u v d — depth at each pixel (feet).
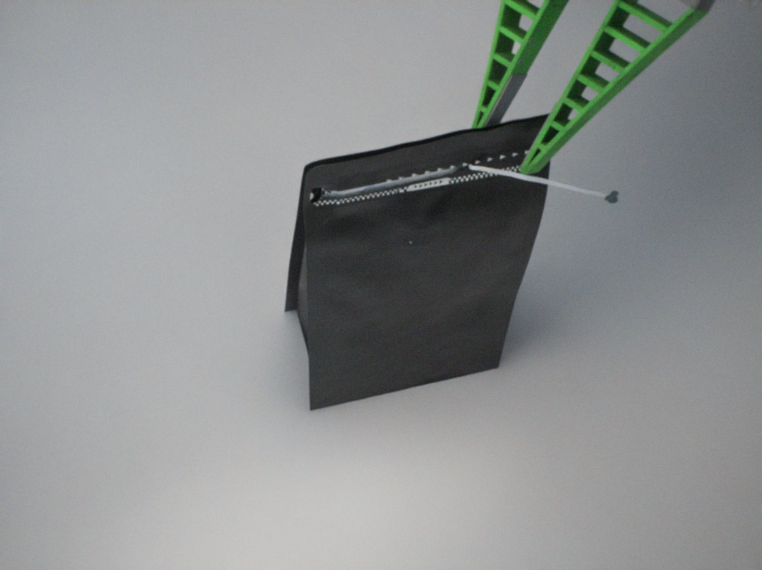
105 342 2.662
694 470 2.628
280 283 2.756
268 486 2.545
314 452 2.585
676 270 2.845
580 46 3.116
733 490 2.614
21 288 2.705
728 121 3.045
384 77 3.029
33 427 2.565
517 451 2.618
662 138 3.008
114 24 3.042
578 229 2.875
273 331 2.702
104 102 2.937
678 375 2.725
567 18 3.154
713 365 2.742
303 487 2.549
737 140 3.021
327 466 2.573
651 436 2.656
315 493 2.545
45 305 2.690
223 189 2.854
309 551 2.490
